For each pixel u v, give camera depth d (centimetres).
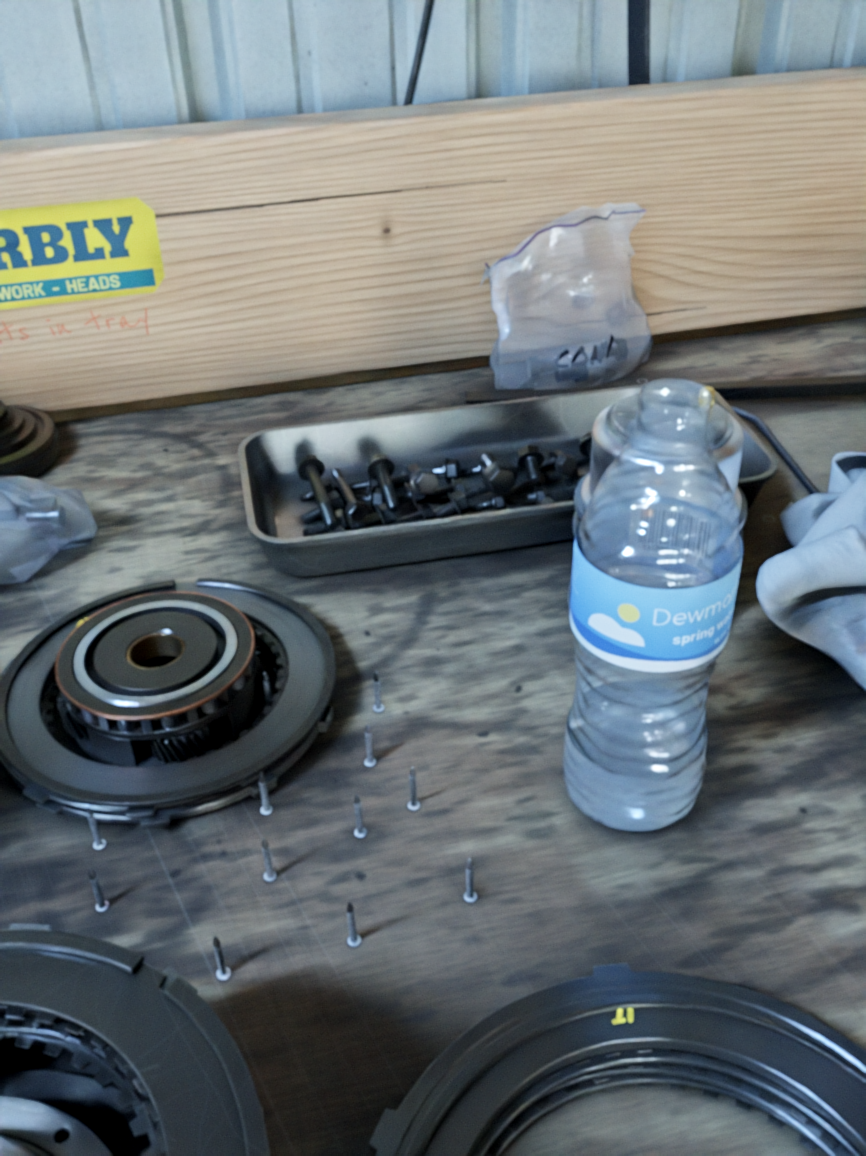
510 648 60.8
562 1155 38.9
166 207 75.9
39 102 82.7
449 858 49.4
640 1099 40.4
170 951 45.9
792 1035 39.7
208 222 77.1
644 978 41.9
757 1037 39.9
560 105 78.5
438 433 75.9
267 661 60.4
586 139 80.1
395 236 80.9
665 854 49.3
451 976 44.7
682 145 82.1
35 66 81.3
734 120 81.9
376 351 85.7
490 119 77.7
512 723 56.1
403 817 51.4
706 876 48.3
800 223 88.1
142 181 74.5
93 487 75.2
